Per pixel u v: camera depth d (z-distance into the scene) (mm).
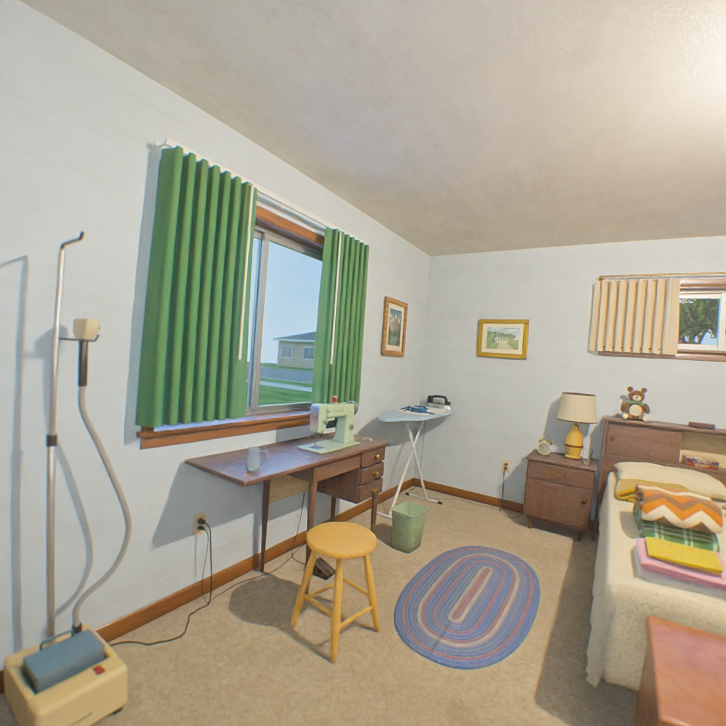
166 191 1585
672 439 2729
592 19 1139
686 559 1320
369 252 3081
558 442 3353
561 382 3351
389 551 2626
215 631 1725
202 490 1953
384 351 3327
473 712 1388
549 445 3124
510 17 1169
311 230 2493
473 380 3783
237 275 1884
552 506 2993
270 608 1923
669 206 2376
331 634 1621
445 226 3131
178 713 1289
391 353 3433
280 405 2534
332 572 2269
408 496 3761
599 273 3200
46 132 1286
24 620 1329
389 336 3408
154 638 1639
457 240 3460
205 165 1669
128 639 1614
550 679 1563
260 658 1588
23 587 1325
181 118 1700
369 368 3211
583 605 2107
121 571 1628
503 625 1899
